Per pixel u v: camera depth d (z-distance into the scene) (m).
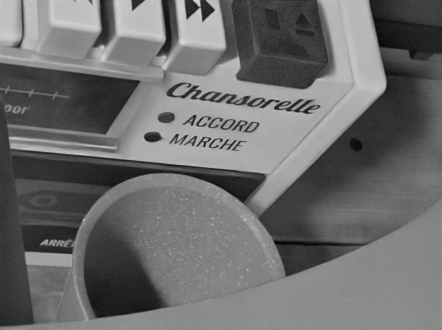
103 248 0.438
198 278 0.453
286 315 0.062
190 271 0.454
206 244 0.441
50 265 0.490
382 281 0.065
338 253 0.567
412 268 0.066
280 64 0.360
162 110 0.381
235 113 0.389
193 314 0.062
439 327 0.060
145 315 0.062
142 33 0.337
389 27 0.605
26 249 0.466
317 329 0.060
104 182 0.419
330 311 0.062
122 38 0.336
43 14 0.332
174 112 0.383
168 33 0.352
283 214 0.564
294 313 0.062
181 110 0.382
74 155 0.421
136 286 0.473
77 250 0.387
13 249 0.141
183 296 0.463
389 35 0.609
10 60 0.335
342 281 0.065
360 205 0.588
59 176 0.410
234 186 0.435
